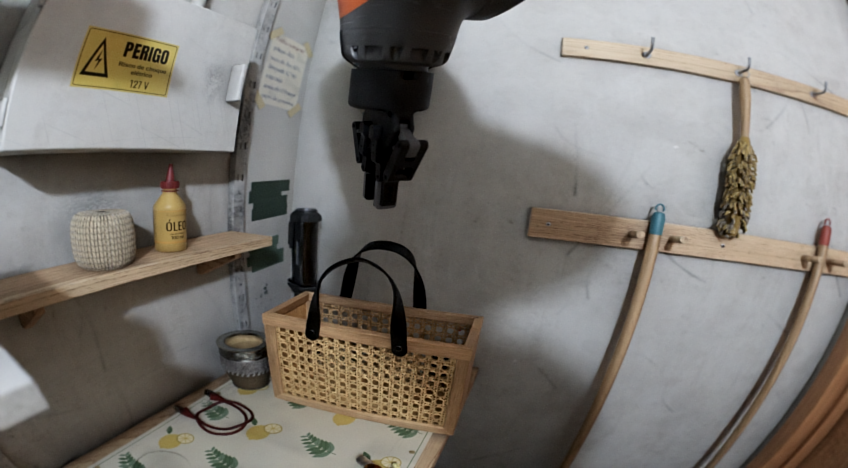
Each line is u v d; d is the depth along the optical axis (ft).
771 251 1.725
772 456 1.691
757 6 1.372
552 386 2.304
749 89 1.478
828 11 1.148
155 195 1.424
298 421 1.611
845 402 1.418
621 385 2.184
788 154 1.611
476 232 2.207
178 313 1.650
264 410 1.654
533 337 2.262
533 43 1.866
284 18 1.802
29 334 0.851
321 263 2.514
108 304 1.241
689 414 2.098
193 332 1.757
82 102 0.736
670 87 1.733
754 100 1.598
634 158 1.891
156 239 1.304
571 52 1.789
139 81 0.903
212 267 1.707
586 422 2.092
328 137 2.302
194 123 1.205
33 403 0.273
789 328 1.803
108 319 1.240
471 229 2.211
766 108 1.586
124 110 0.897
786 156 1.618
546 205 2.074
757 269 1.814
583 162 1.969
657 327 2.052
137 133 0.979
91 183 1.091
